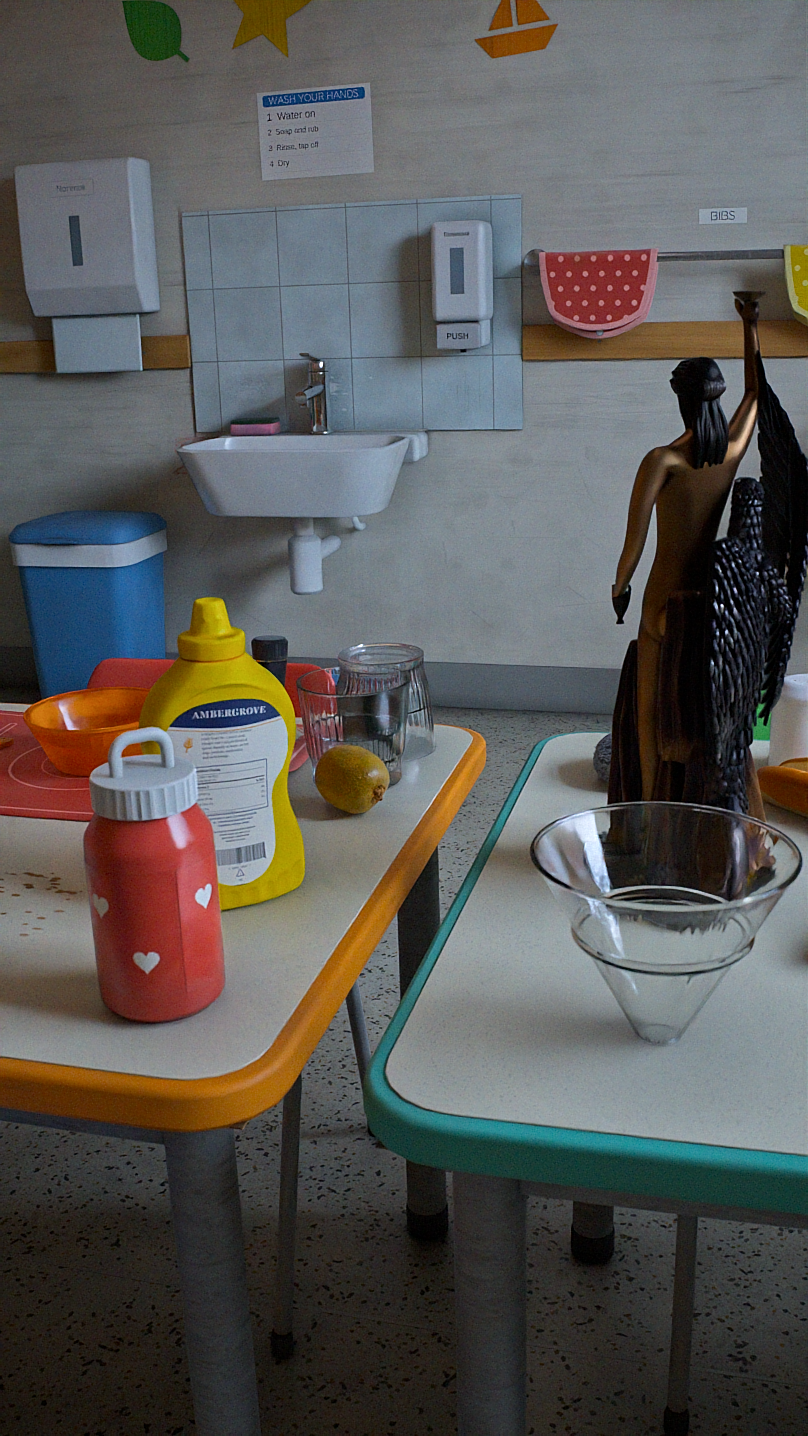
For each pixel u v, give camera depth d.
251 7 2.629
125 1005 0.697
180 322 2.863
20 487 3.078
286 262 2.759
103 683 1.368
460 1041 0.677
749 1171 0.575
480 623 2.893
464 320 2.617
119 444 2.983
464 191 2.634
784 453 0.796
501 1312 0.685
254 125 2.699
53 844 0.946
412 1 2.552
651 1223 1.287
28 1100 0.666
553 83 2.532
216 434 2.918
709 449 0.771
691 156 2.509
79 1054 0.676
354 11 2.584
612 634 2.826
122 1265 1.252
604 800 0.995
